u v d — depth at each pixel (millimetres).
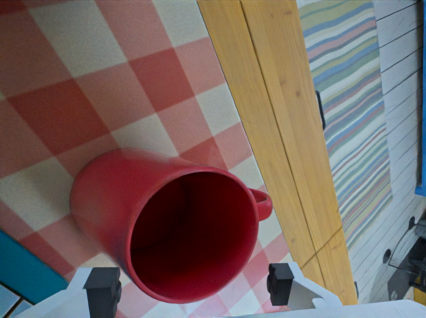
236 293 331
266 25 608
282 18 633
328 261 1035
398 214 2565
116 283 131
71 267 206
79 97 186
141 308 252
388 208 2375
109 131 202
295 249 876
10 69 161
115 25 190
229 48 561
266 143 689
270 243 352
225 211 217
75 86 183
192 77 234
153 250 232
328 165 890
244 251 201
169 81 222
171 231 251
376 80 1747
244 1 560
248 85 613
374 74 1716
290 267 159
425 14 1839
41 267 186
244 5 562
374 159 1983
